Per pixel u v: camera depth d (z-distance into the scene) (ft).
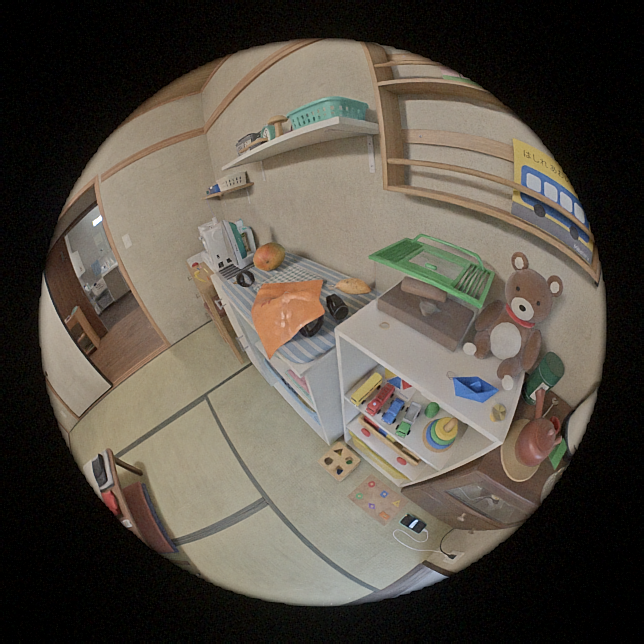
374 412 1.861
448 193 1.153
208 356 5.393
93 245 7.600
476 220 1.138
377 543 1.878
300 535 2.128
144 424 3.683
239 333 3.762
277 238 3.620
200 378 4.823
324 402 2.249
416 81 0.525
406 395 2.003
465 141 0.789
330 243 2.626
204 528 2.014
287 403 4.186
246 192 3.577
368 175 1.628
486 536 0.822
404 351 1.300
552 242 0.573
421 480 1.783
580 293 0.581
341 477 2.623
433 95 0.662
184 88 1.610
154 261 4.471
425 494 1.685
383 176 1.275
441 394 1.028
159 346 5.937
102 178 1.950
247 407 4.160
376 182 1.619
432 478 1.614
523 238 0.888
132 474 2.511
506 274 1.141
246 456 3.315
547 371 0.805
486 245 1.177
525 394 1.022
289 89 1.356
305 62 0.903
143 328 6.938
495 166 0.760
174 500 2.350
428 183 1.265
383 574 1.302
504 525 0.636
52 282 3.096
